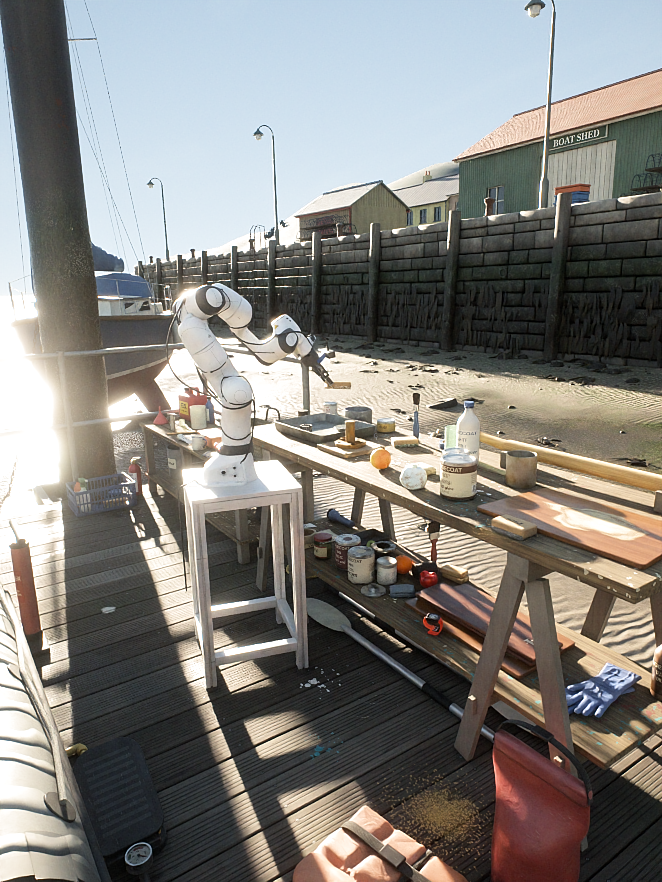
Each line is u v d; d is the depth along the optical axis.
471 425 2.183
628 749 1.602
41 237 4.204
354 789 1.830
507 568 1.621
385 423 2.765
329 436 2.593
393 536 2.980
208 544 3.628
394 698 2.229
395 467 2.254
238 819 1.735
